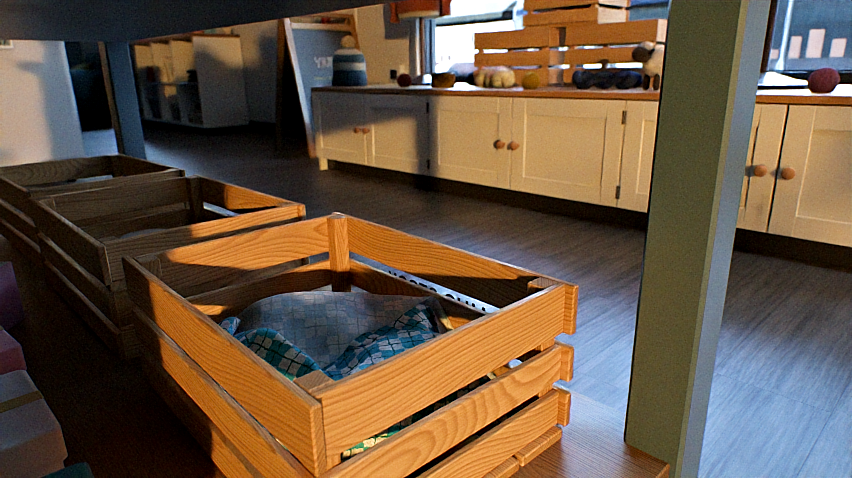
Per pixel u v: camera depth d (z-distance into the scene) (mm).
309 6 770
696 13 439
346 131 2875
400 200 2369
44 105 2713
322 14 3631
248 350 424
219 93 4949
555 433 574
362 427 395
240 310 746
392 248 739
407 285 732
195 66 5224
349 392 380
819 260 1539
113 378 715
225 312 732
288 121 3835
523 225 1959
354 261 820
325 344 596
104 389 691
